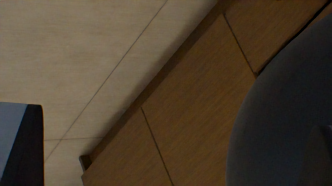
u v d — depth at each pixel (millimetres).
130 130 2281
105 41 1983
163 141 2134
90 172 2495
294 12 1690
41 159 95
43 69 1990
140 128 2234
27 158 82
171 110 2100
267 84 213
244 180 206
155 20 1984
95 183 2467
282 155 191
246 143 209
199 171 1994
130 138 2281
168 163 2114
